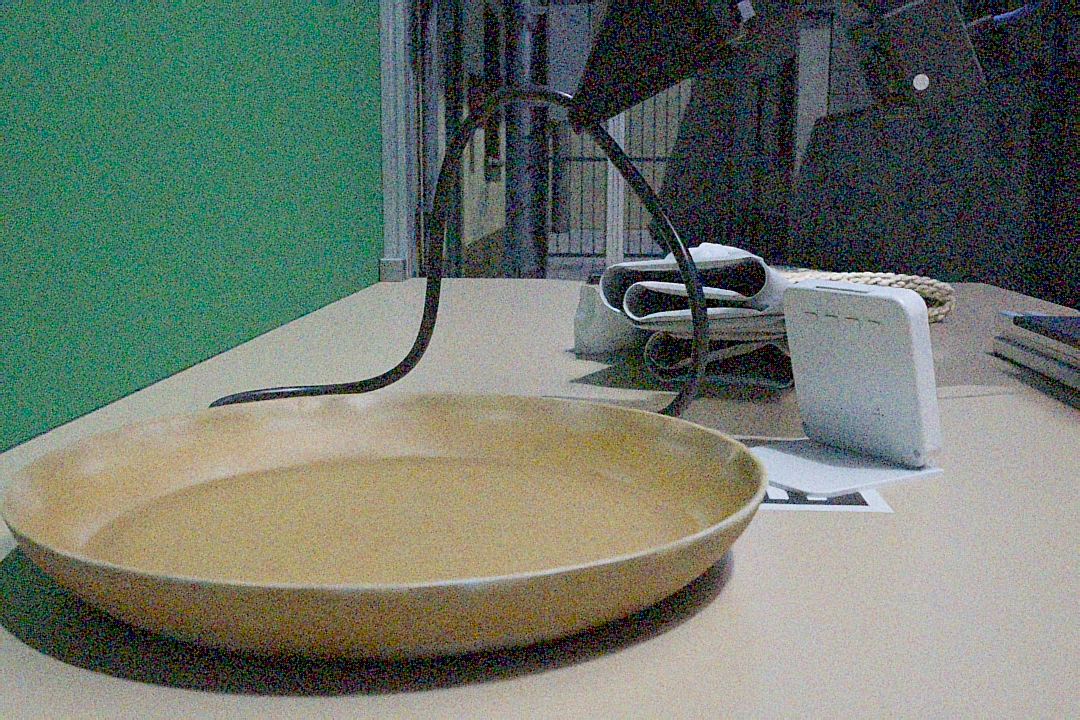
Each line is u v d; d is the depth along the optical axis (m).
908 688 0.285
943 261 6.557
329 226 1.121
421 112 5.604
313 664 0.297
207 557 0.360
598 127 0.535
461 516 0.404
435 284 0.586
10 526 0.314
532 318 1.018
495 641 0.291
